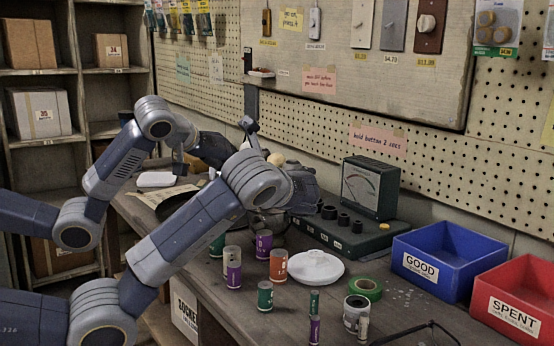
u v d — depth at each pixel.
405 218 1.147
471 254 0.957
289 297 0.827
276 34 1.408
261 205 0.664
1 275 1.999
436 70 0.965
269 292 0.768
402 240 0.923
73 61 2.202
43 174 2.528
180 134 0.897
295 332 0.733
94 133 2.331
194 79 1.979
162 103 0.867
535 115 0.833
